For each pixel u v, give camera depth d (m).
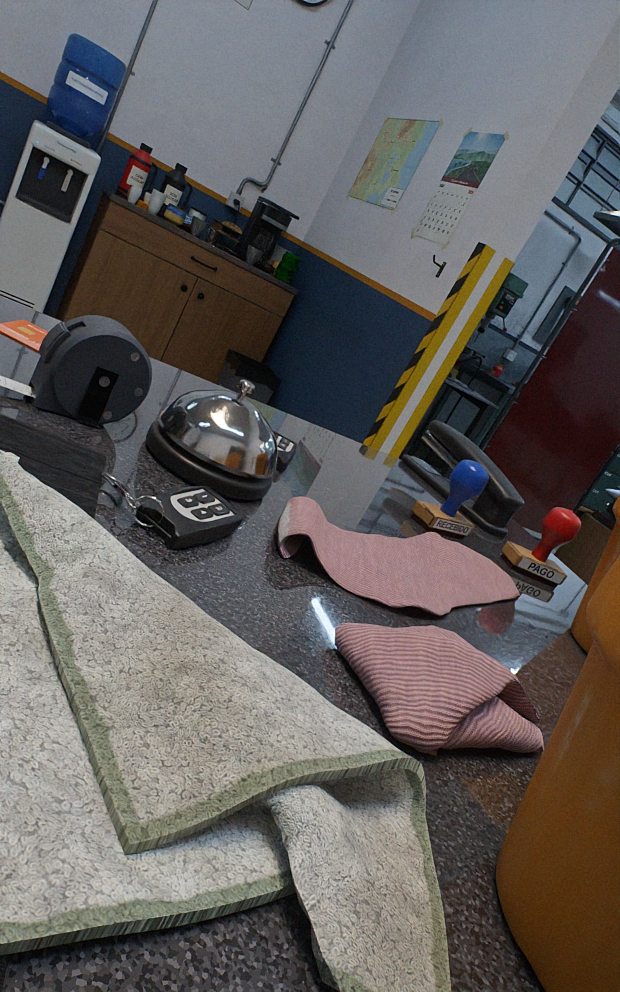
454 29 3.210
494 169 2.627
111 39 3.267
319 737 0.212
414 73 3.426
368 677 0.292
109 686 0.202
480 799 0.270
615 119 4.908
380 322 3.009
